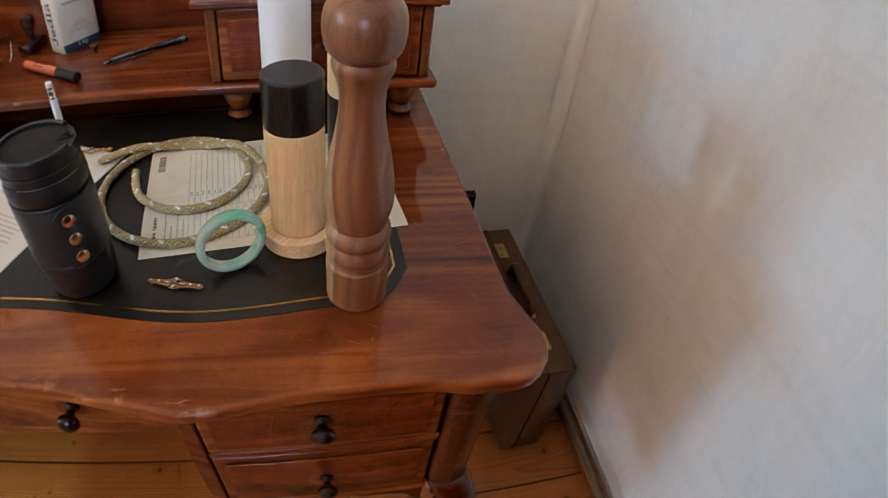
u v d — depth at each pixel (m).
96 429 0.520
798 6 0.539
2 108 0.637
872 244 0.471
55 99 0.439
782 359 0.604
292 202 0.515
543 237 1.357
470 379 0.449
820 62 0.521
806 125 0.554
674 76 0.801
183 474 1.074
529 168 1.309
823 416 0.530
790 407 0.585
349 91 0.366
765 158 0.627
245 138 0.720
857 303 0.491
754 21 0.616
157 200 0.606
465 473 0.686
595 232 1.097
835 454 0.506
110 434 1.124
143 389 0.416
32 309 0.467
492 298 0.523
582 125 1.121
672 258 0.843
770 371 0.624
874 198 0.466
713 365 0.741
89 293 0.480
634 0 0.883
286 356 0.455
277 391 0.428
